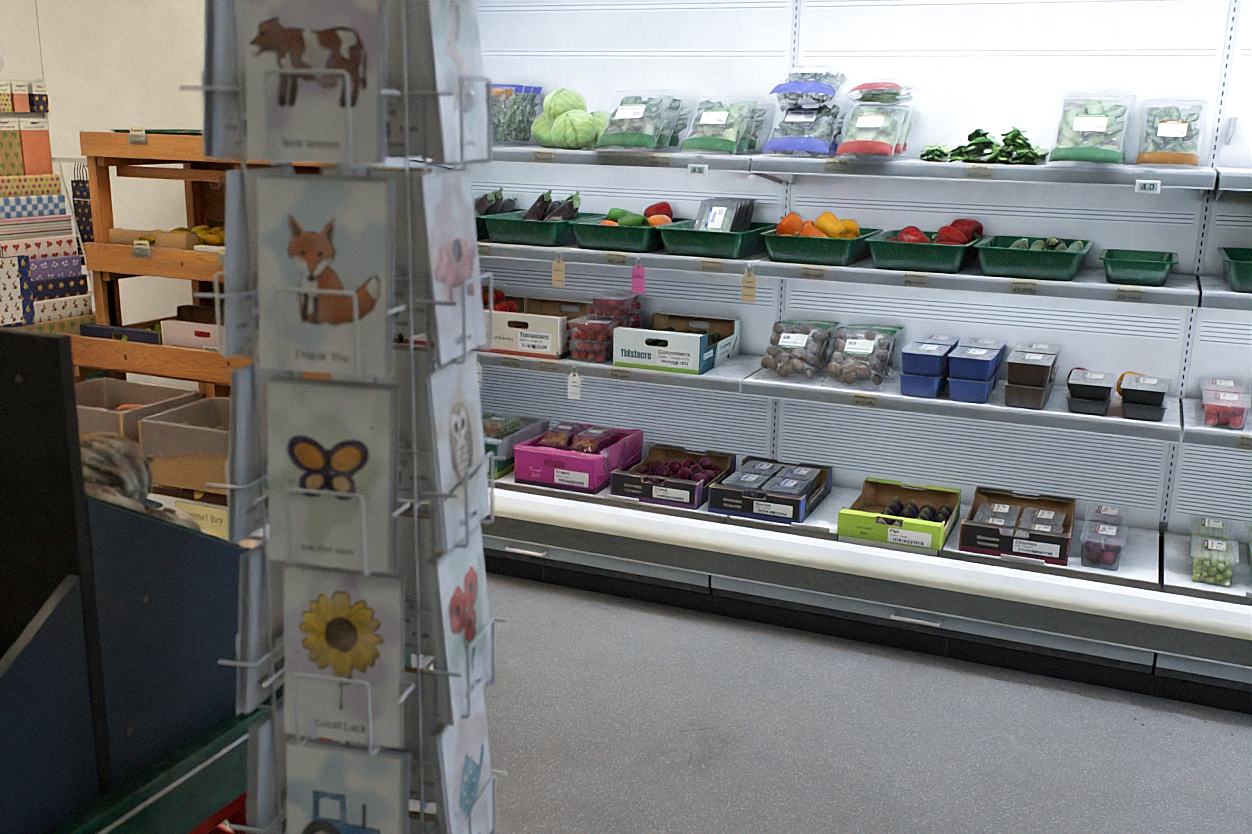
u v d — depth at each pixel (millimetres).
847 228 3775
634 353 3917
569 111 3903
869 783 2843
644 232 3826
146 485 1571
